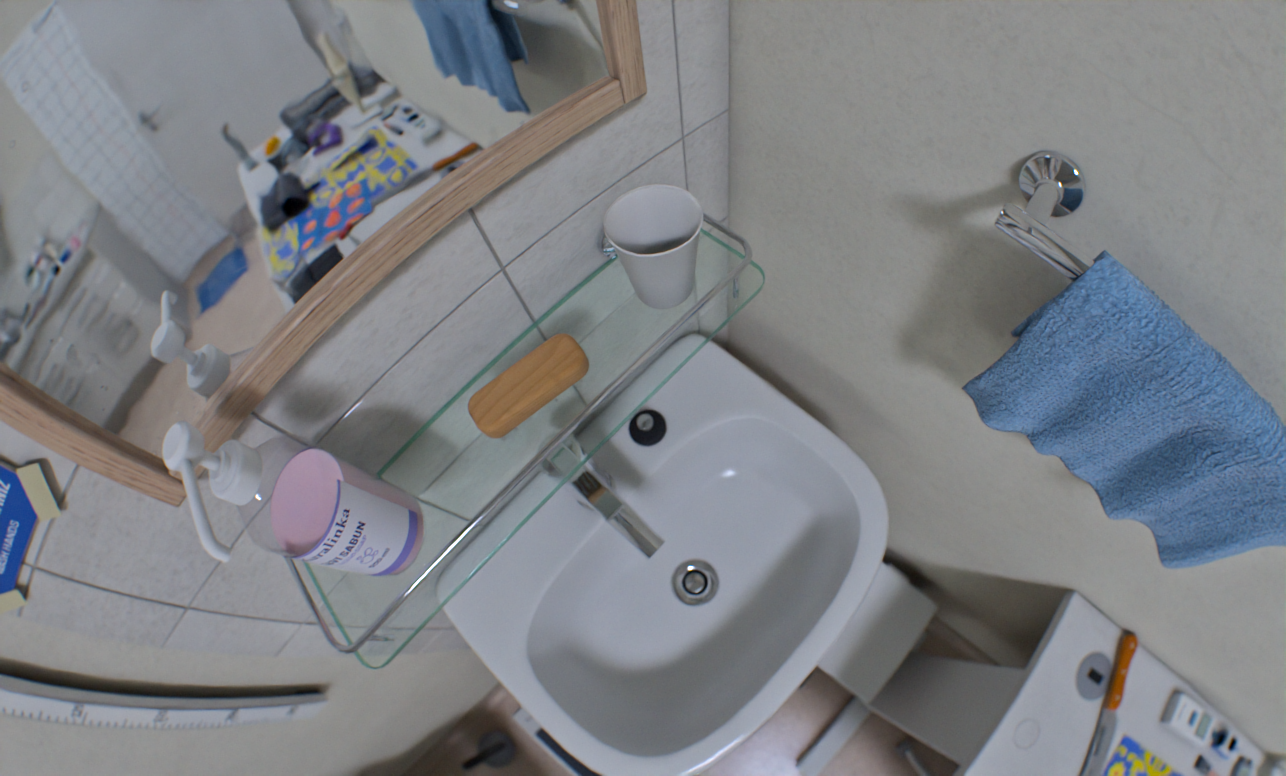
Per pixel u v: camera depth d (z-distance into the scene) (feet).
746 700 1.535
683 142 1.373
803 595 2.006
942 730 2.156
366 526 0.794
